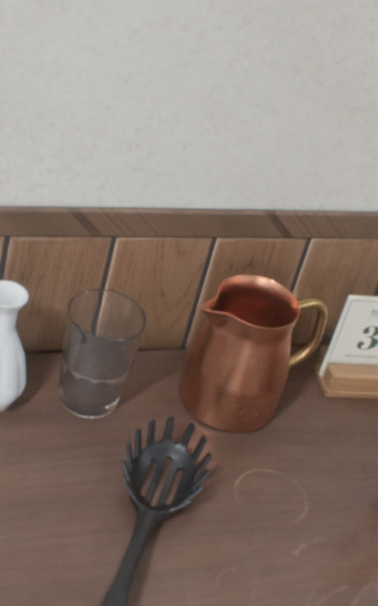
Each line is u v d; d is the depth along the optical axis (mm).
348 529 1083
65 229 1098
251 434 1152
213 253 1170
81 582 973
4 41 970
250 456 1128
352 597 1023
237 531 1053
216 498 1078
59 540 1002
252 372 1107
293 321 1098
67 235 1103
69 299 1154
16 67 988
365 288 1259
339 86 1092
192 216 1130
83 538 1009
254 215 1151
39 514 1019
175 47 1018
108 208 1100
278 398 1152
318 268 1221
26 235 1090
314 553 1052
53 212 1082
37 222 1084
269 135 1105
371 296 1269
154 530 1033
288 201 1162
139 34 1001
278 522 1071
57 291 1143
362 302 1174
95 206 1100
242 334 1090
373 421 1205
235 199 1142
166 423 1082
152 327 1208
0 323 1046
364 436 1185
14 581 960
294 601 1006
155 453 1080
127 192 1101
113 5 977
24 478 1046
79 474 1064
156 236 1133
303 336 1278
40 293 1139
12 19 959
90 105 1031
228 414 1132
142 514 1019
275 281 1216
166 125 1066
